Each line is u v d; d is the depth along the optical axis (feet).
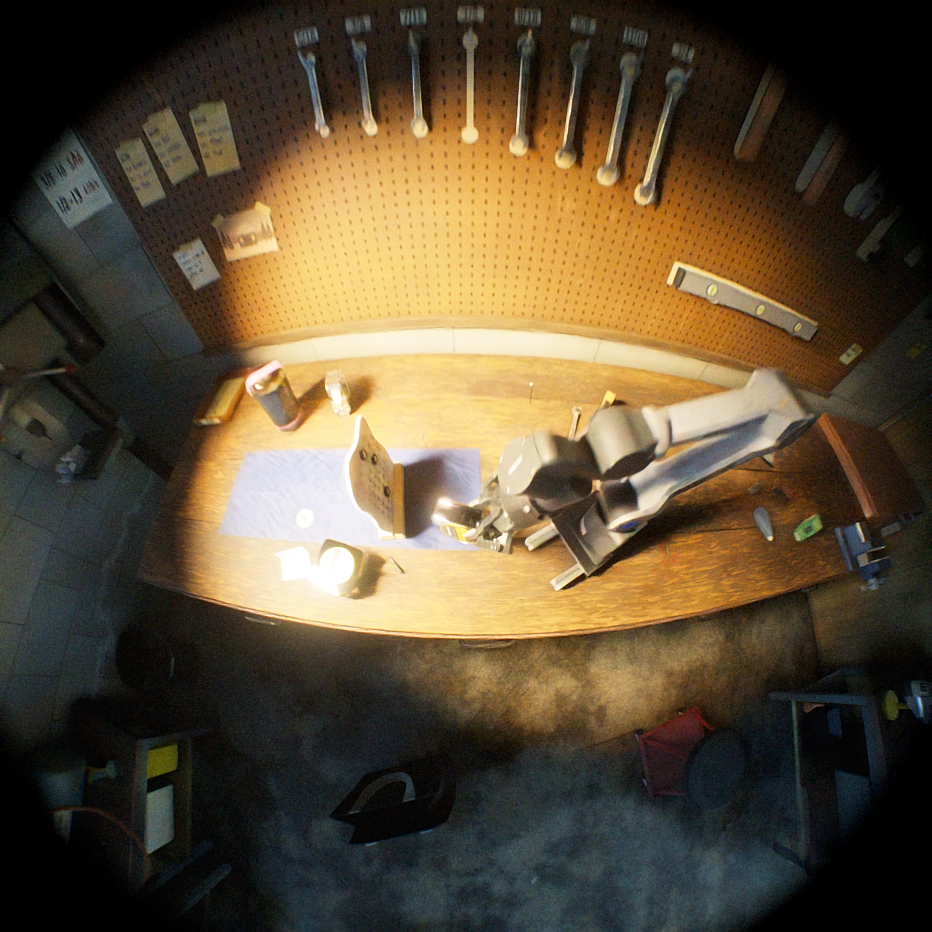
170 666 3.064
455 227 1.651
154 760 2.057
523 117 0.930
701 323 2.032
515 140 1.059
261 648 4.027
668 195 1.196
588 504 1.882
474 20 0.510
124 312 1.756
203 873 1.797
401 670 3.998
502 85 0.799
